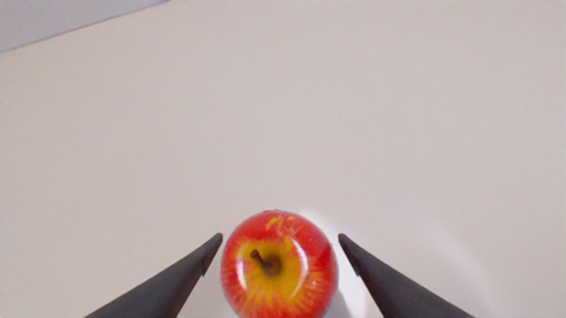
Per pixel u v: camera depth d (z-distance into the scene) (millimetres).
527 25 332
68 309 179
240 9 403
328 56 322
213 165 240
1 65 356
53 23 380
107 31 390
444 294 170
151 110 287
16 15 353
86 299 182
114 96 304
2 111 302
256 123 266
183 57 340
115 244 203
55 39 387
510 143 233
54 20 378
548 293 167
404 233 194
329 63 314
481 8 361
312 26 363
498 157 226
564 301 164
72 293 185
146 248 200
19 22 360
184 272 100
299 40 345
